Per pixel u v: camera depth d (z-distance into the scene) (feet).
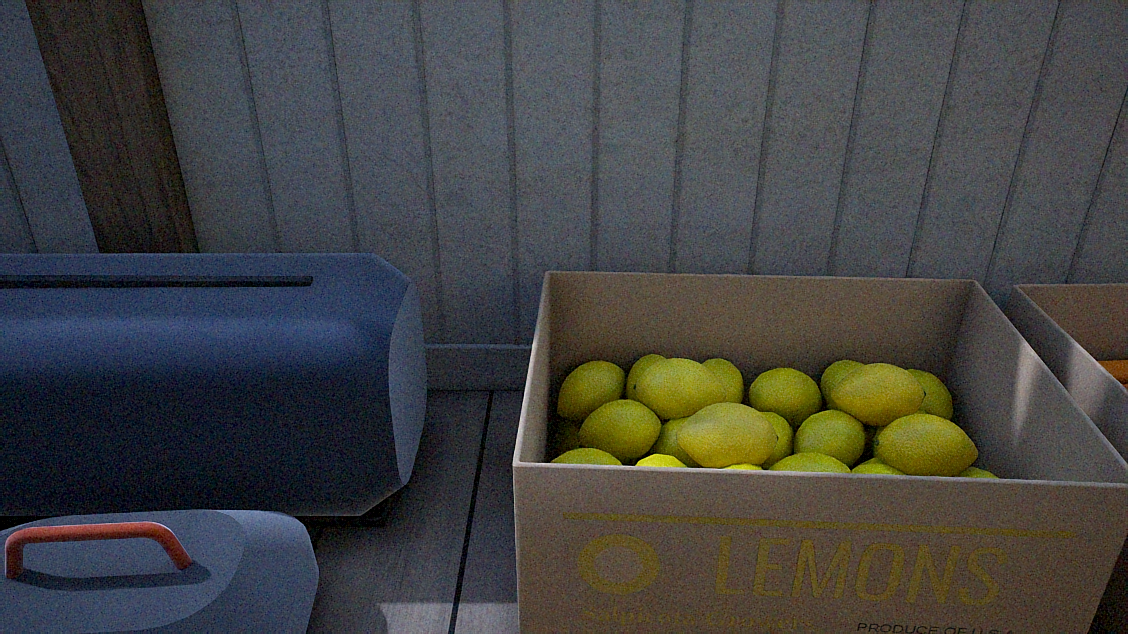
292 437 2.424
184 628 1.963
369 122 2.884
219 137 2.918
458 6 2.703
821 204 2.999
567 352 2.898
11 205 3.049
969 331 2.716
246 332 2.365
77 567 2.111
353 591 2.469
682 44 2.747
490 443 3.071
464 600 2.439
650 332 2.845
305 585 2.245
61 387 2.344
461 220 3.048
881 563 1.986
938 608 2.043
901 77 2.788
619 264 3.121
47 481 2.492
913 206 2.998
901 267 3.110
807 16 2.702
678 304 2.790
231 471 2.480
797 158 2.921
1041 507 1.885
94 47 2.677
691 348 2.866
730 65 2.777
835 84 2.801
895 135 2.879
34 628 1.951
